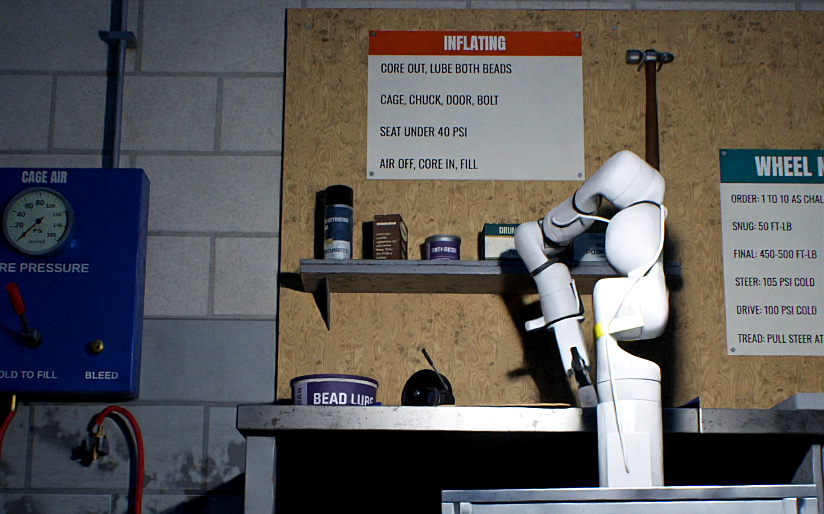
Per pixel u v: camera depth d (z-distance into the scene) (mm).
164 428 2817
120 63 2941
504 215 2885
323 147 2923
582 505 1553
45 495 2790
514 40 2970
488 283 2755
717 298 2840
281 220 2912
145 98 2978
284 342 2830
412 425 2104
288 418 2108
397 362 2818
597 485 2750
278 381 2812
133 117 2969
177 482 2792
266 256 2895
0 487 2795
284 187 2904
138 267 2804
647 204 2047
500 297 2846
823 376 2801
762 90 2940
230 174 2936
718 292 2843
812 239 2863
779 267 2851
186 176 2936
